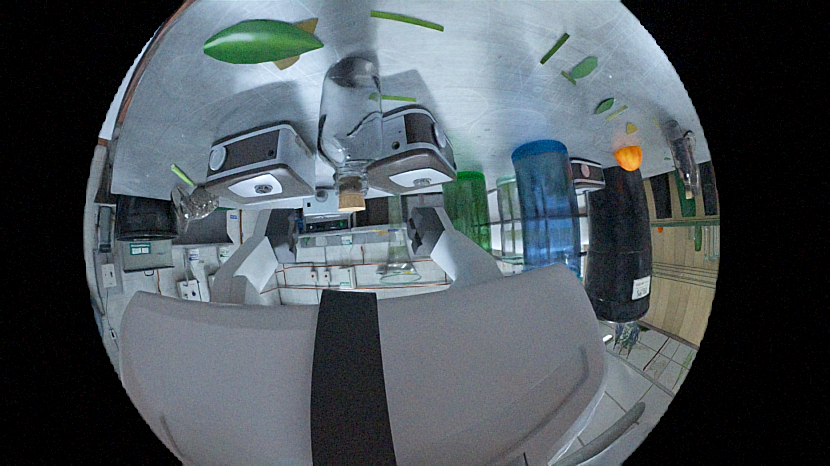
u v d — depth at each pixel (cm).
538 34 5.7
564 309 5.7
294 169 17.0
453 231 8.5
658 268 61.0
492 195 125.1
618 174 24.6
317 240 294.5
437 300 5.1
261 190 17.2
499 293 5.6
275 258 7.0
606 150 19.5
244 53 5.3
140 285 56.6
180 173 14.8
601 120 12.4
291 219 7.2
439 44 8.5
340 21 6.0
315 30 6.2
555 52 6.6
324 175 33.3
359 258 289.3
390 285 285.3
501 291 5.7
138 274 56.3
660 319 48.7
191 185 19.5
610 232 28.0
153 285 75.2
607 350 129.2
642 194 20.5
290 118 14.7
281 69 8.5
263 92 10.1
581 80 8.2
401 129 15.9
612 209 27.2
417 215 9.0
